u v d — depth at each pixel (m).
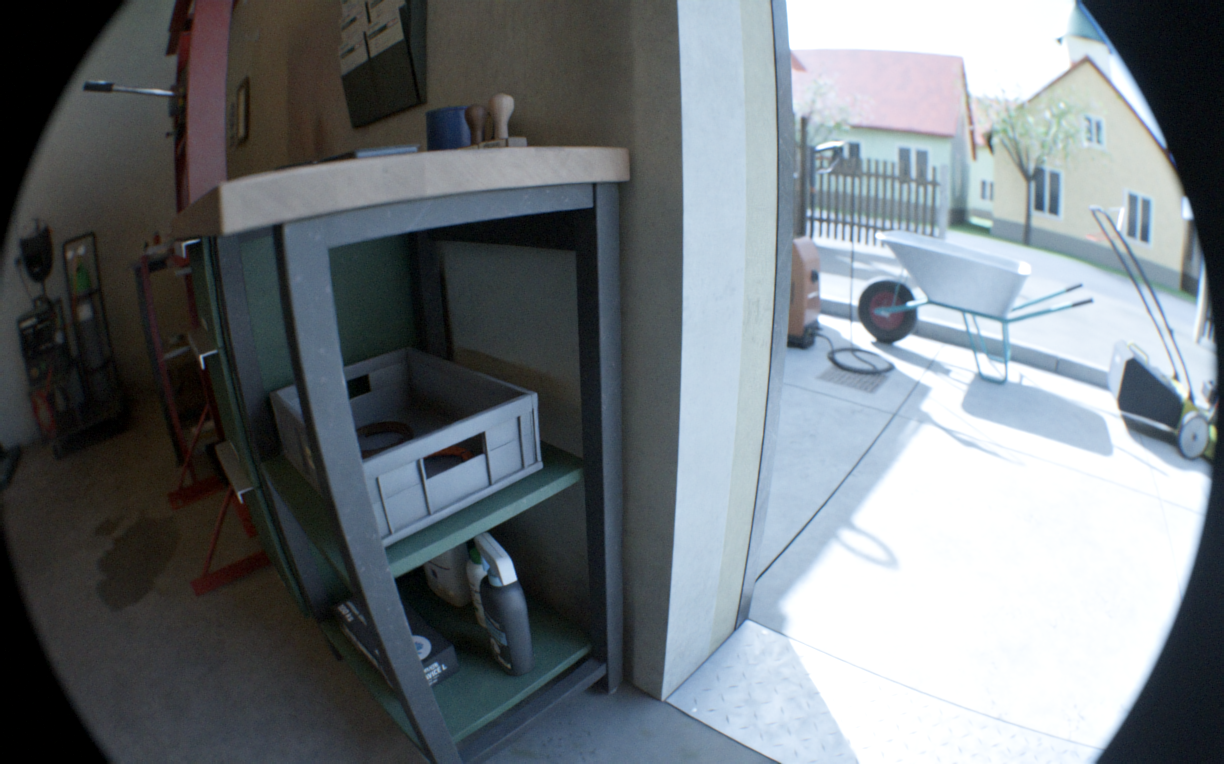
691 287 0.674
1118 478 1.423
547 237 0.737
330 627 0.931
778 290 0.848
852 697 0.893
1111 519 1.218
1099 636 0.821
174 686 0.823
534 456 0.769
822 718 0.859
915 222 6.055
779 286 0.848
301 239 0.397
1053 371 2.507
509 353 0.939
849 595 1.178
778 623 1.123
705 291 0.699
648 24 0.566
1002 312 2.263
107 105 1.779
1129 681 0.652
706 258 0.684
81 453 1.795
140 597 1.057
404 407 0.960
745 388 0.845
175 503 1.504
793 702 0.908
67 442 1.892
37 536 1.159
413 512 0.634
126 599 1.033
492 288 0.921
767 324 0.853
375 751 0.805
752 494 0.973
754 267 0.781
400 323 0.997
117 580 1.093
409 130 0.972
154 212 2.278
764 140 0.729
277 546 0.889
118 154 1.963
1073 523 1.256
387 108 0.970
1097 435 1.758
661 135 0.612
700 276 0.683
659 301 0.692
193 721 0.753
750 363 0.838
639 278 0.703
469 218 0.521
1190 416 1.380
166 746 0.664
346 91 1.048
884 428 1.990
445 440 0.641
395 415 0.942
